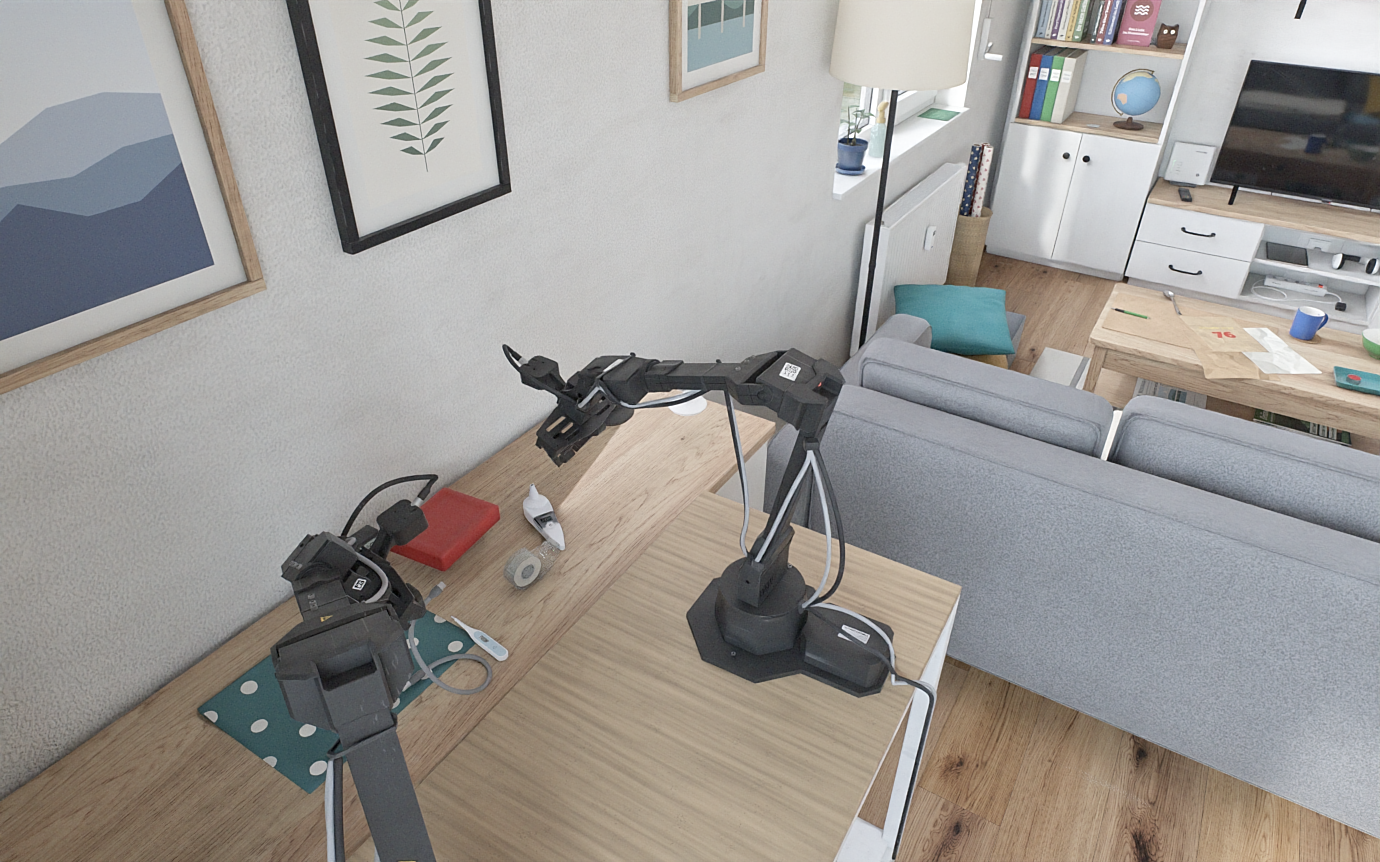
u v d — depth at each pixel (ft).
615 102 5.651
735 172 7.324
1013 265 14.926
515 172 5.046
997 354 9.770
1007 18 13.294
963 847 6.114
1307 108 12.394
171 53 3.226
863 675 3.832
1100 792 6.496
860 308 10.756
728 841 3.279
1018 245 14.872
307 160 3.883
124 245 3.284
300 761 3.675
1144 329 9.932
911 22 7.201
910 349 6.604
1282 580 5.202
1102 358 9.883
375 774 2.290
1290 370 9.200
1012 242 14.902
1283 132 12.671
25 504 3.300
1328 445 5.654
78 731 3.758
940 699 7.189
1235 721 5.807
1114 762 6.715
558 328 5.849
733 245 7.692
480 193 4.758
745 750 3.614
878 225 8.749
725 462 5.543
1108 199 13.787
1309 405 9.008
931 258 12.083
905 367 6.502
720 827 3.326
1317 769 5.655
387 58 4.027
